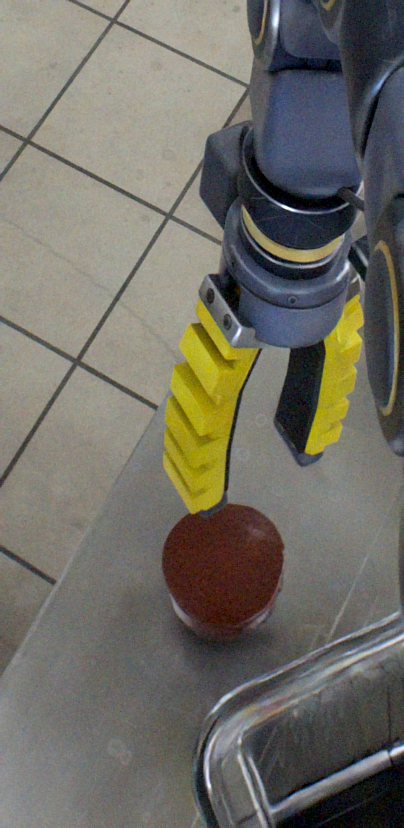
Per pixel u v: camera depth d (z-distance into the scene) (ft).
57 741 2.376
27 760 2.360
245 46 7.188
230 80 7.070
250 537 2.482
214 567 2.452
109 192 6.708
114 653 2.454
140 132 6.897
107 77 7.078
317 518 2.584
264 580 2.435
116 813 2.317
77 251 6.532
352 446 2.660
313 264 2.086
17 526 5.826
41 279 6.452
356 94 1.467
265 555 2.461
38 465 5.969
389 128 1.387
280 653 2.454
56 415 6.091
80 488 5.914
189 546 2.476
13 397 6.136
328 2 1.588
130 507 2.595
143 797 2.330
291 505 2.597
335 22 1.572
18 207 6.661
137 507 2.595
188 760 2.361
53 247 6.544
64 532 5.812
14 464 5.971
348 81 1.501
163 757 2.363
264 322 2.109
